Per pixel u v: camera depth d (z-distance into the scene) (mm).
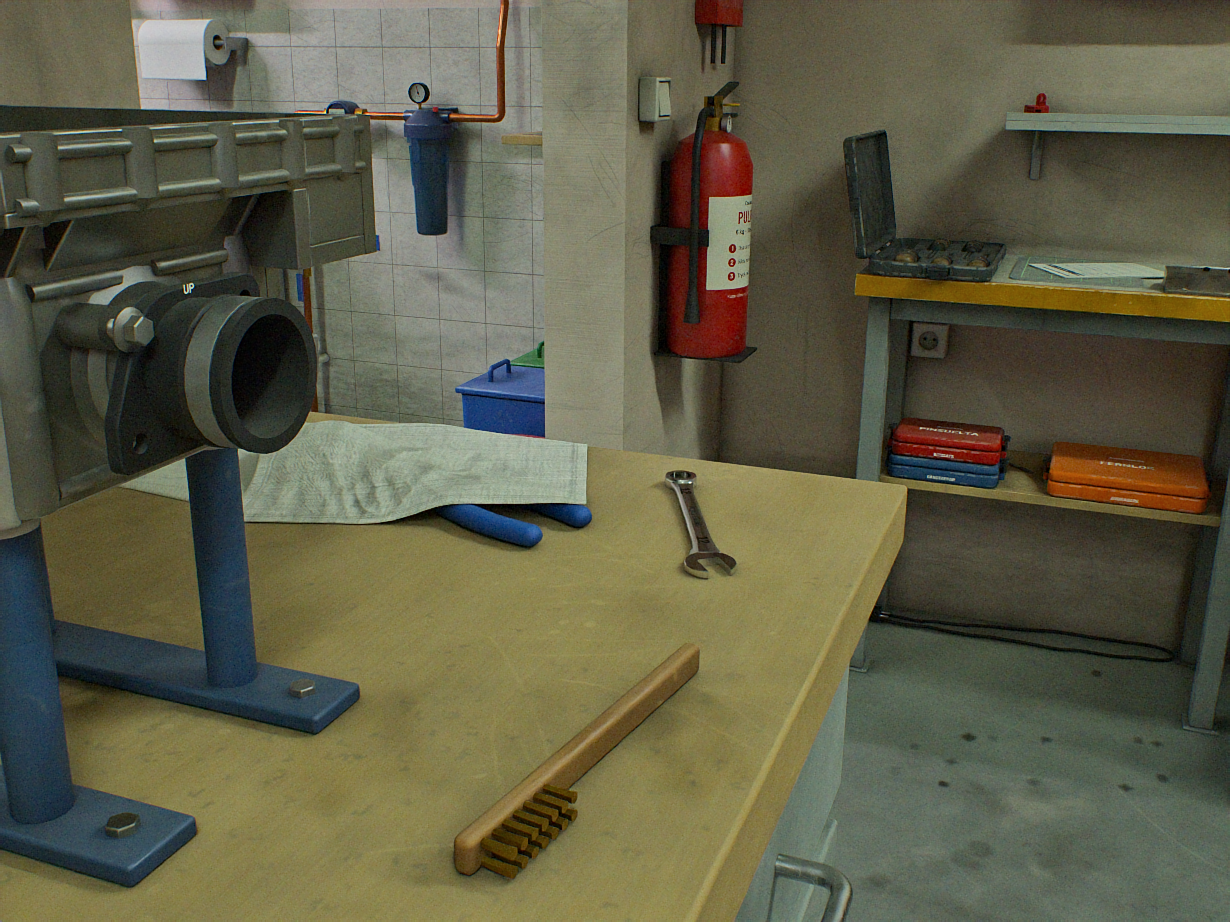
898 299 2219
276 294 508
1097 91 2306
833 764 688
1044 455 2498
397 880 389
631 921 371
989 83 2370
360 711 490
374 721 483
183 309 383
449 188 3410
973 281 2120
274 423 403
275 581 613
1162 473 2231
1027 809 1990
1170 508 2181
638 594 602
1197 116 2083
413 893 383
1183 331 2061
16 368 353
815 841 660
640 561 643
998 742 2188
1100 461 2297
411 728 478
